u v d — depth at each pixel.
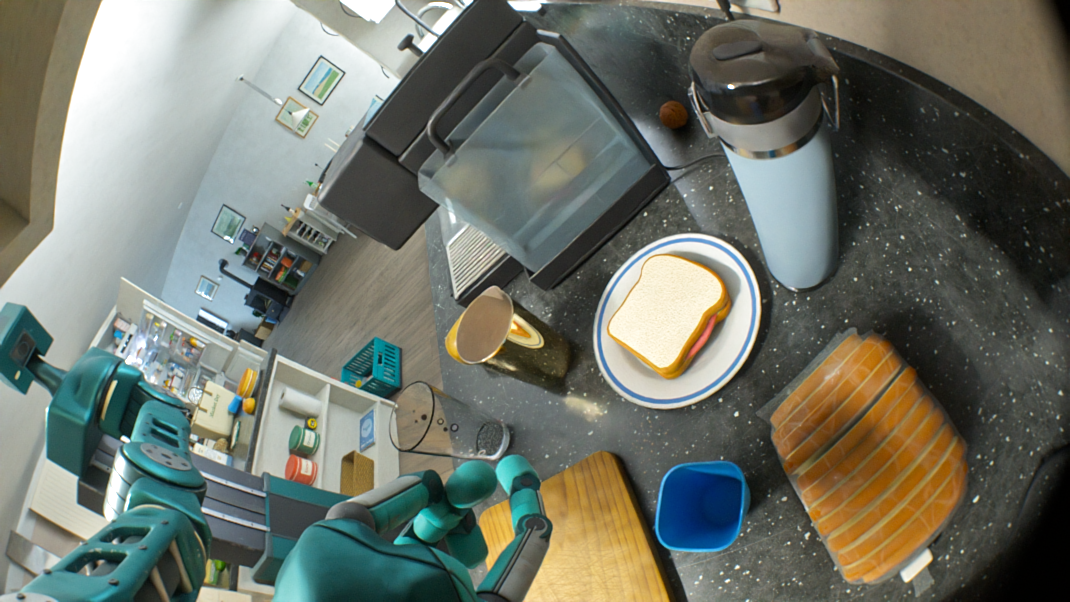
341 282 4.703
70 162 1.354
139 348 3.372
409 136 0.456
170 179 3.607
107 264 2.689
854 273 0.215
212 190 5.533
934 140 0.087
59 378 0.365
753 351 0.277
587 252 0.505
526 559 0.127
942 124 0.074
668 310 0.337
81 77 1.079
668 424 0.312
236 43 3.017
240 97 4.632
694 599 0.185
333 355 3.674
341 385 2.103
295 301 6.515
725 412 0.272
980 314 0.074
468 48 0.399
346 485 1.799
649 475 0.297
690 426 0.293
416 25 1.263
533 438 0.431
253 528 0.537
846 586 0.089
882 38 0.097
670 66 0.425
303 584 0.082
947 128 0.071
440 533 0.161
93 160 1.627
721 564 0.190
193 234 5.945
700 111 0.185
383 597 0.082
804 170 0.158
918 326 0.141
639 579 0.224
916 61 0.078
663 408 0.309
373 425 2.074
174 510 0.170
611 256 0.486
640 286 0.380
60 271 1.705
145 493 0.171
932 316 0.130
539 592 0.281
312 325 4.831
